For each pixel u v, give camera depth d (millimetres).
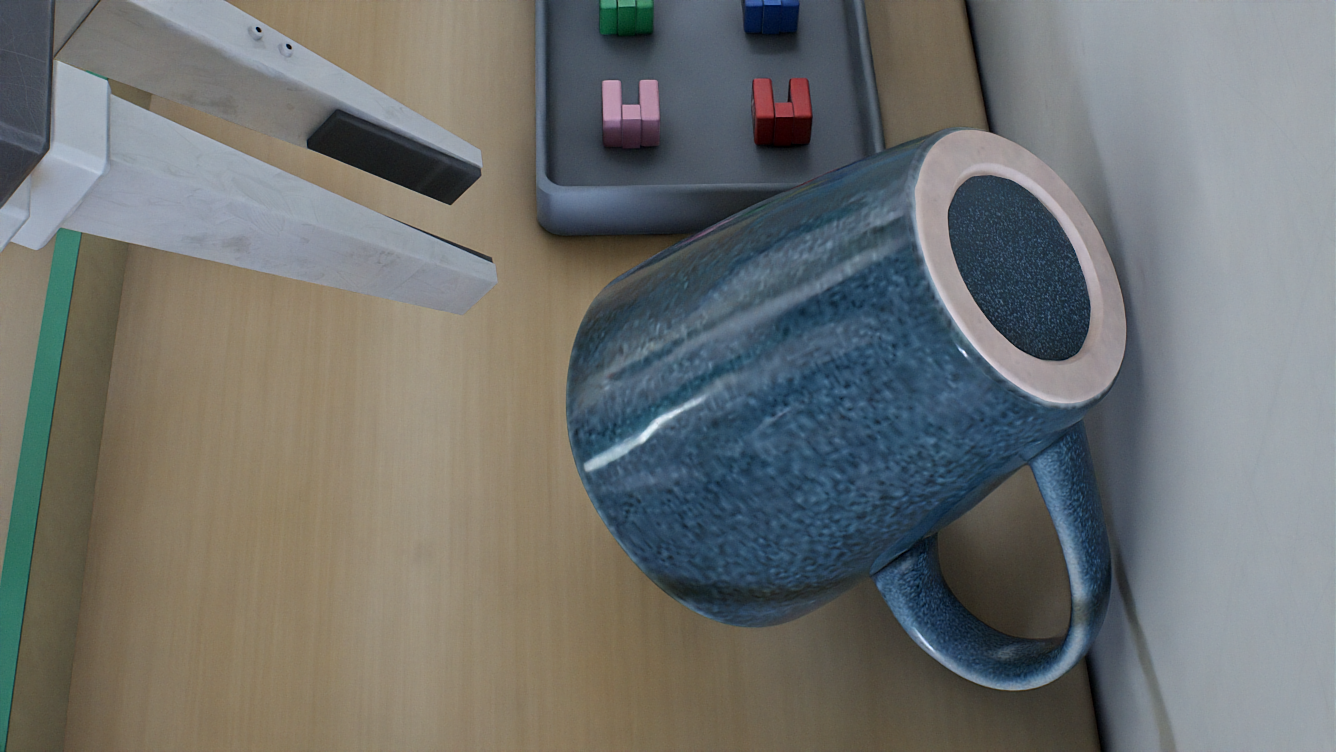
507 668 514
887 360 449
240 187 375
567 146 619
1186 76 441
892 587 507
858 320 451
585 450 491
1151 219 470
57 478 521
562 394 567
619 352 491
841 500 467
